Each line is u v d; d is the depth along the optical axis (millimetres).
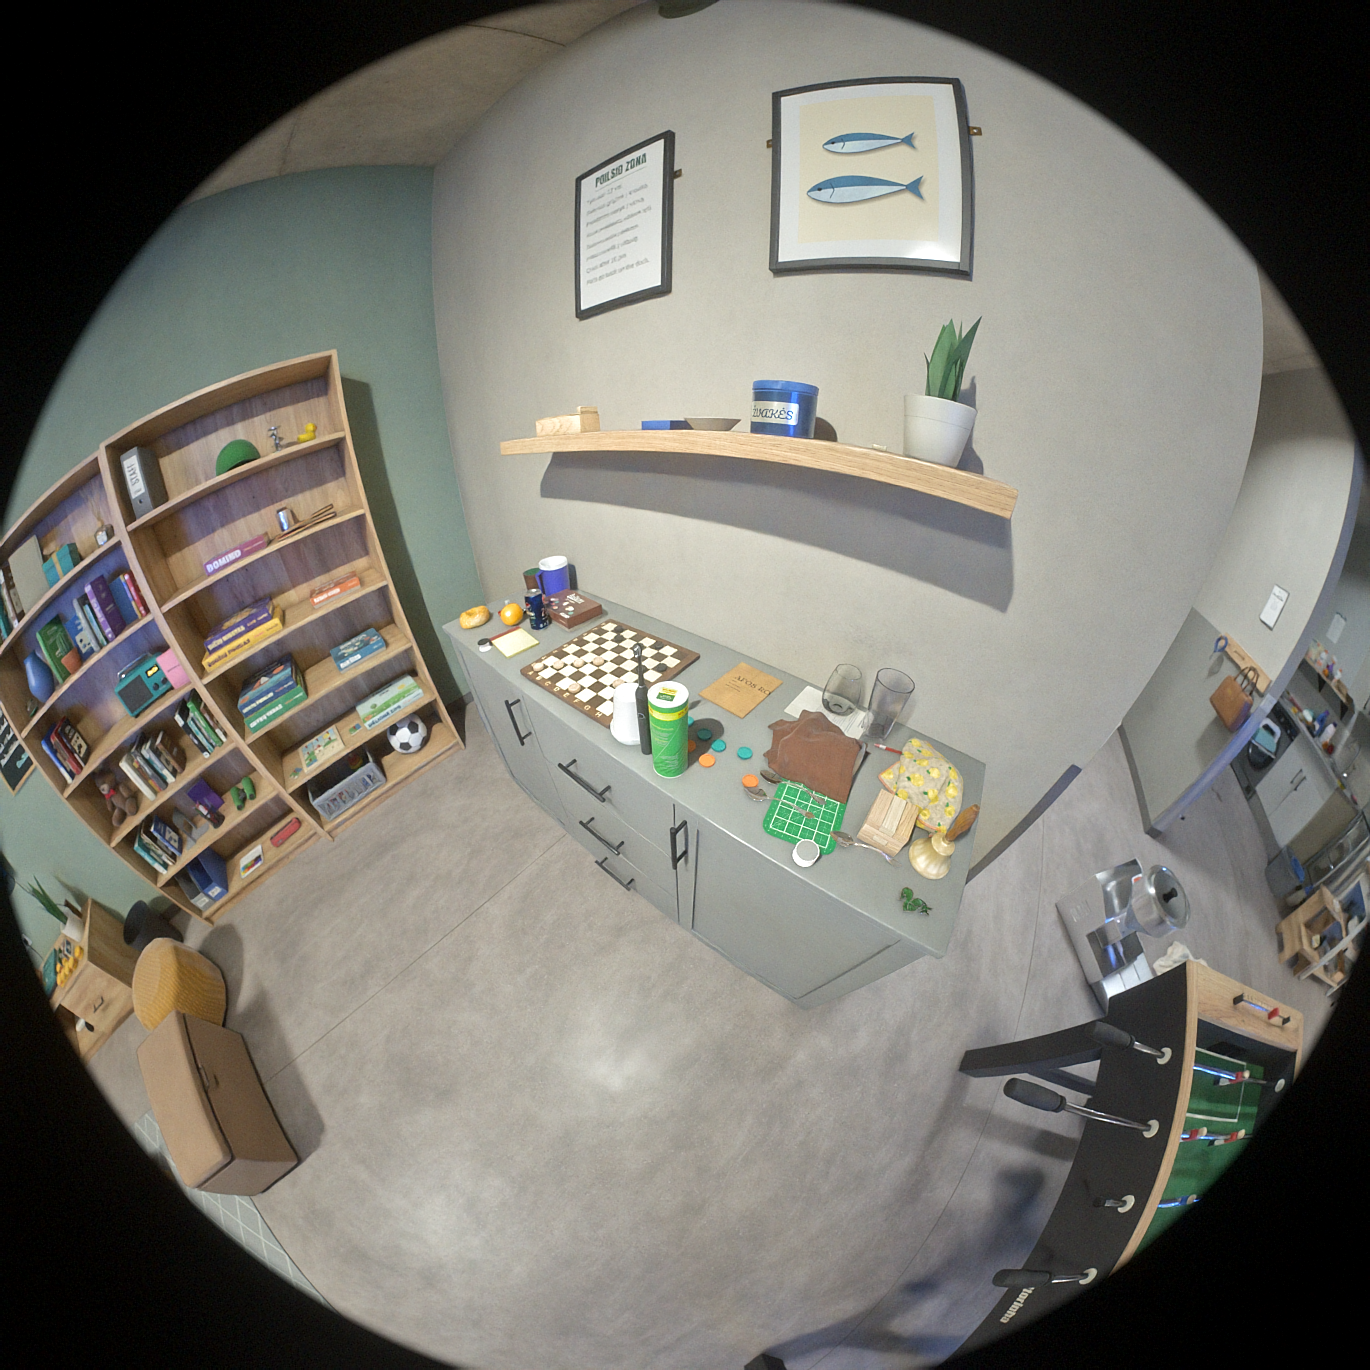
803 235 383
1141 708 1807
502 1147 616
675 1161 648
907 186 234
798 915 667
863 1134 674
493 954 1128
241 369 540
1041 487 428
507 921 1236
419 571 1636
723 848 702
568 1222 455
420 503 1484
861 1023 969
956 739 758
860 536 687
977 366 389
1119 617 424
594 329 741
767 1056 911
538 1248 361
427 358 1136
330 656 1380
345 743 1368
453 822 1554
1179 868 1111
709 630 1080
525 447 825
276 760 1177
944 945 445
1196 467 224
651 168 377
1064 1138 434
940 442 399
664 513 957
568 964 1137
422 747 1789
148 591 471
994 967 1038
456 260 795
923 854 547
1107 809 1530
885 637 763
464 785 1725
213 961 715
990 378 388
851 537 700
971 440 465
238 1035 525
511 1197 488
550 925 1245
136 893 554
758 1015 1021
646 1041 950
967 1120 628
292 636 1194
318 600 1086
